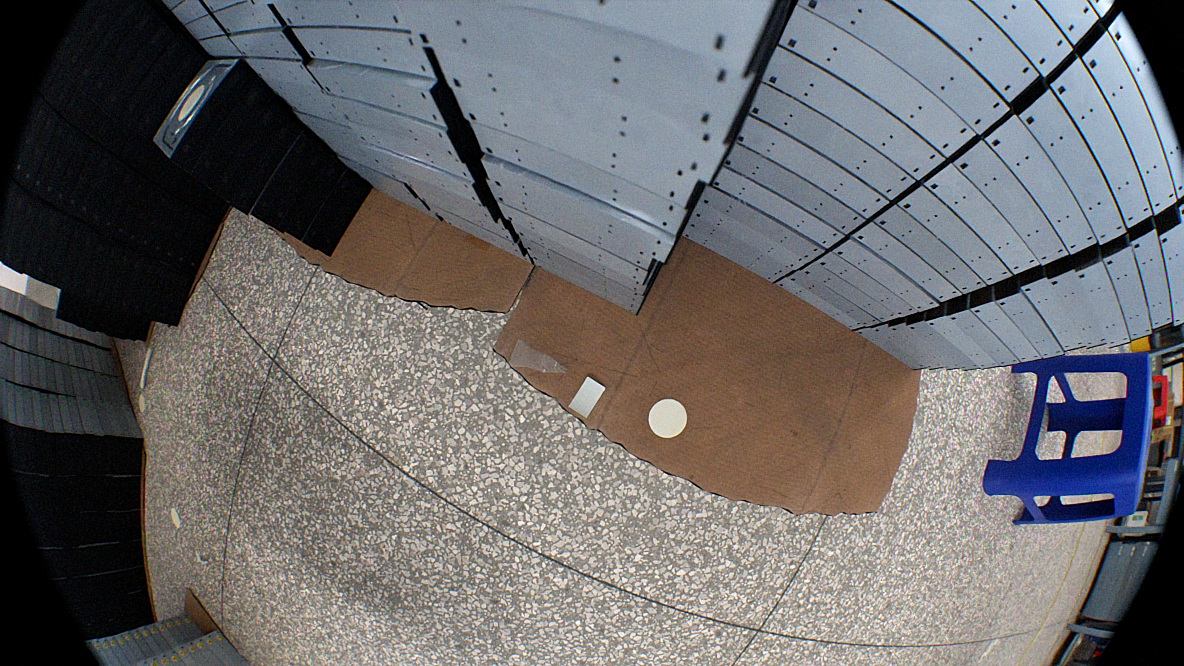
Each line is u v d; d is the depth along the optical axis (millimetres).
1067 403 423
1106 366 225
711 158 162
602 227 299
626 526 498
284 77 251
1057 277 165
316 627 427
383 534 485
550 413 532
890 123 210
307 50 201
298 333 550
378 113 252
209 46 216
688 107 131
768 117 284
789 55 214
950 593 433
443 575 474
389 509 494
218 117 245
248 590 427
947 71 136
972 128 154
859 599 455
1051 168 114
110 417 366
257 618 410
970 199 208
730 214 446
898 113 197
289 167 398
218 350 539
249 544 455
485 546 488
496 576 477
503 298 561
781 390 533
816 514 497
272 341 546
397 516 493
